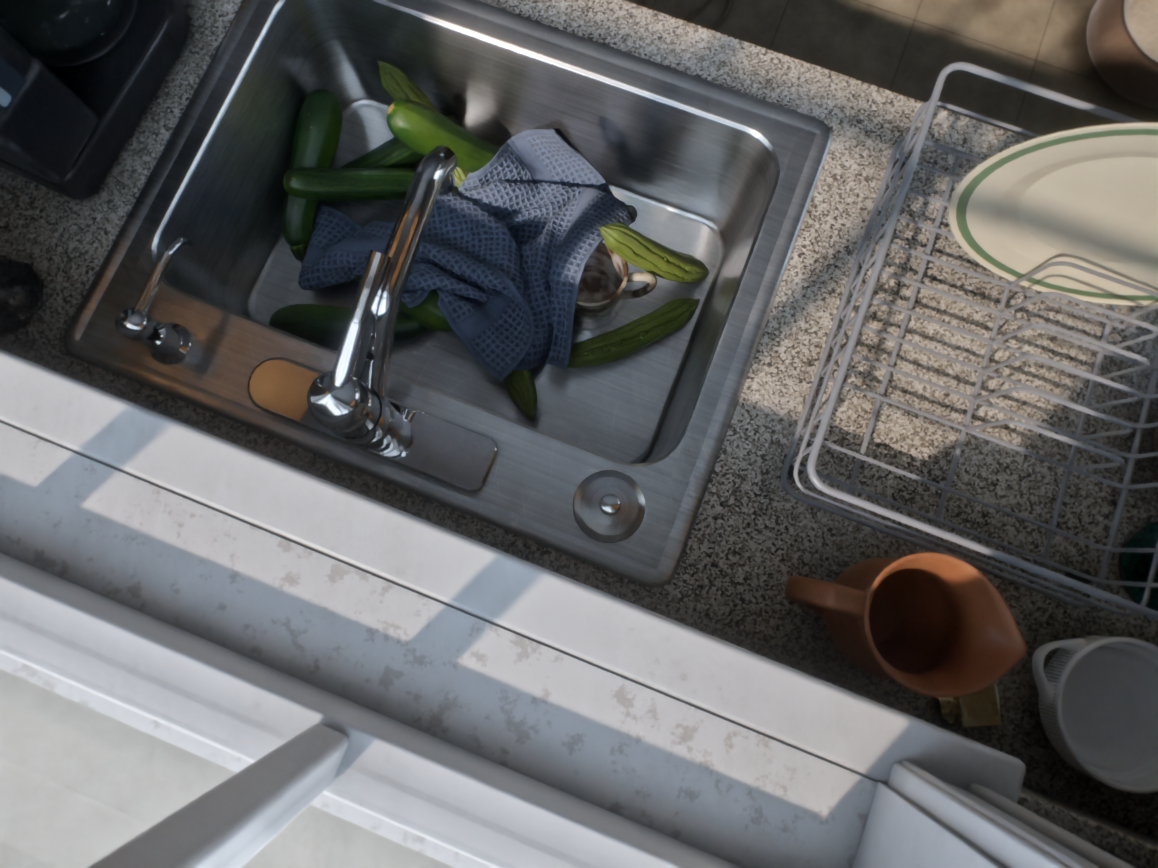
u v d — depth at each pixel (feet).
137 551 1.580
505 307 2.879
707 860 1.412
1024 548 2.249
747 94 2.517
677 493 2.277
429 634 1.546
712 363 2.351
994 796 1.399
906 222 2.441
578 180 3.100
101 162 2.420
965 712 2.128
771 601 2.225
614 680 1.527
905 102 2.520
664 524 2.260
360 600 1.559
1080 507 2.270
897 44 5.903
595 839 1.337
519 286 2.801
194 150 2.494
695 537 2.260
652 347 2.981
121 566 1.575
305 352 2.365
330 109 2.864
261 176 2.833
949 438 2.311
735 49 2.560
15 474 1.612
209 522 1.591
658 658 1.535
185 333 2.358
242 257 2.898
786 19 5.950
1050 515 2.266
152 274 2.171
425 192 1.986
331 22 2.775
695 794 1.487
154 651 1.400
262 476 1.608
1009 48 5.891
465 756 1.454
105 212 2.464
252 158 2.748
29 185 2.483
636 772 1.495
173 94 2.541
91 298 2.396
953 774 1.491
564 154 3.019
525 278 2.911
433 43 2.697
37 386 1.647
